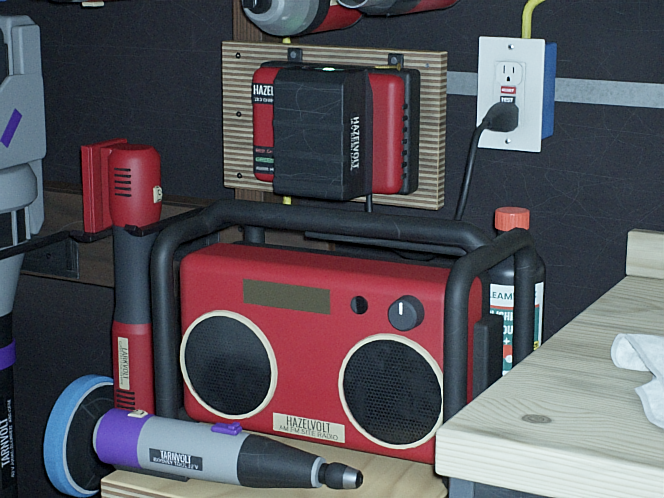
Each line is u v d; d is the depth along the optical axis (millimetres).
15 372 1921
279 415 1196
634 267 1358
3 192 1566
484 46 1399
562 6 1448
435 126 1427
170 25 1680
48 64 1779
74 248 1681
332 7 1370
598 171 1468
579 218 1489
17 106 1597
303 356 1172
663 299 1280
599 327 1192
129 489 1131
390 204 1471
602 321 1210
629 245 1356
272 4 1309
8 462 1687
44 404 1908
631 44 1423
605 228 1477
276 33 1344
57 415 1560
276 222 1216
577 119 1466
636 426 961
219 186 1697
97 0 1489
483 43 1399
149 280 1518
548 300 1526
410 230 1155
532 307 1224
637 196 1454
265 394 1199
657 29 1407
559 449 919
